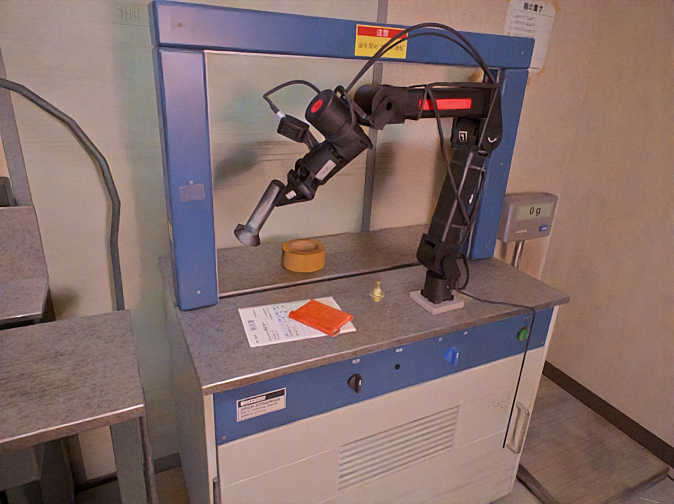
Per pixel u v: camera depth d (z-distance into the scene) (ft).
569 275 6.179
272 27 2.737
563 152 5.889
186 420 3.585
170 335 3.983
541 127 5.561
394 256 4.228
